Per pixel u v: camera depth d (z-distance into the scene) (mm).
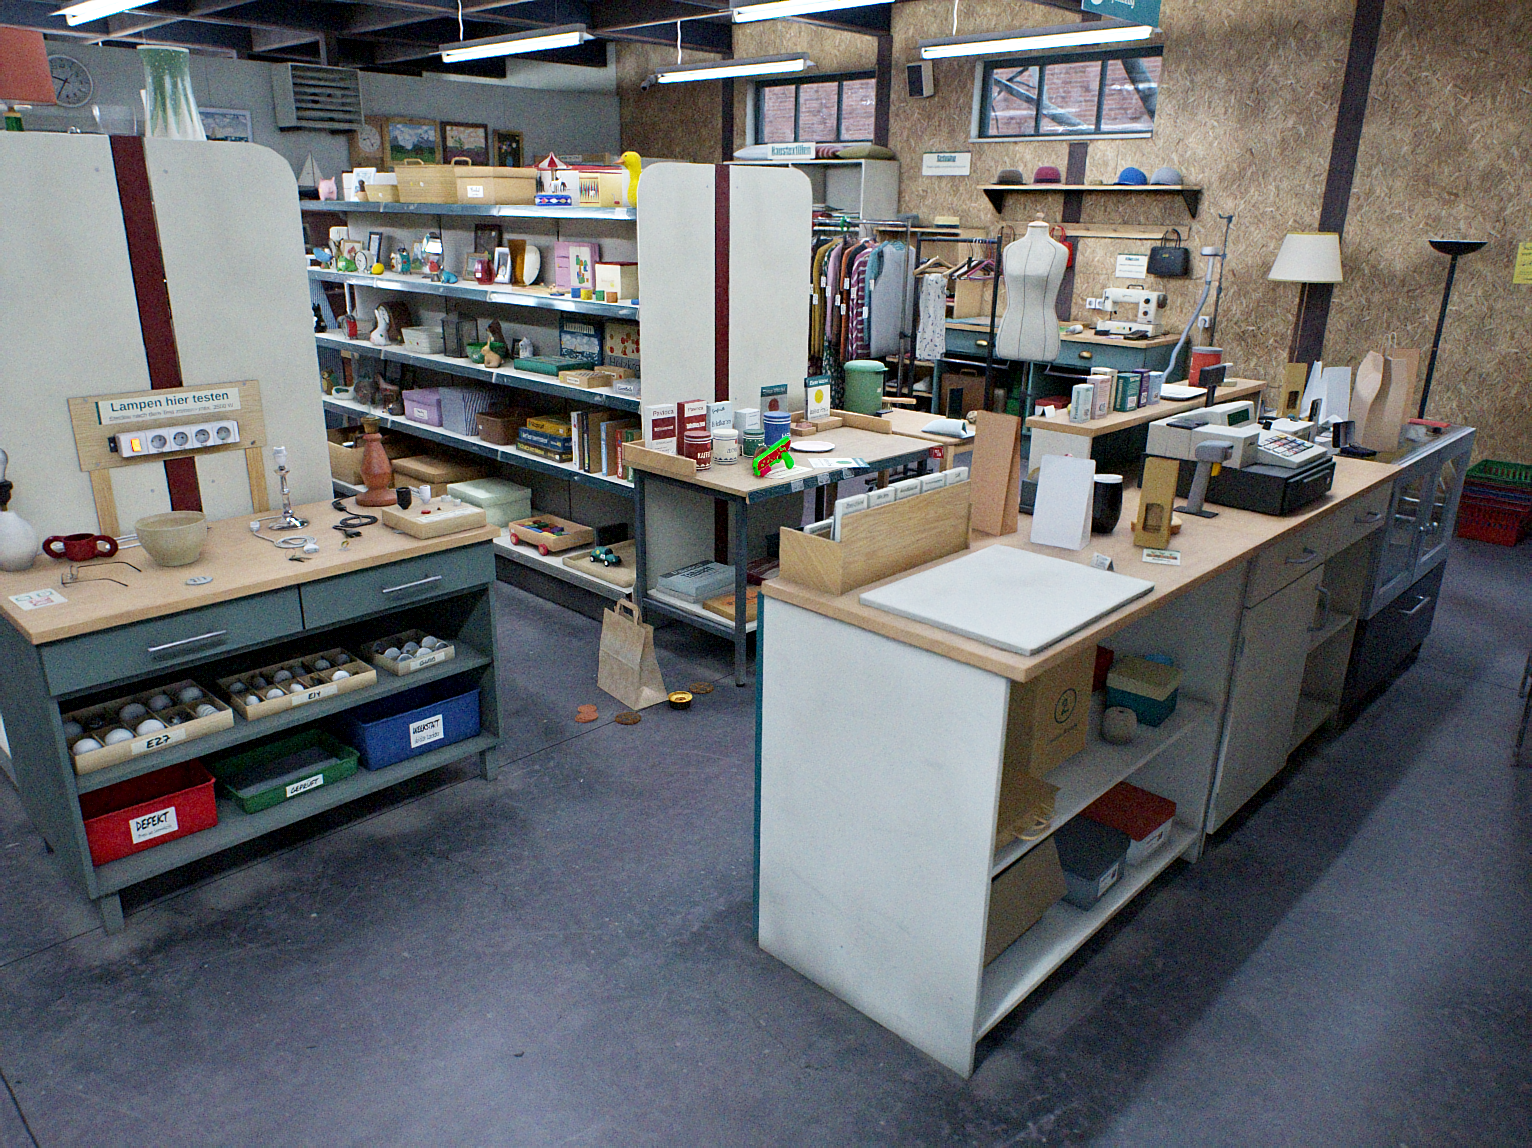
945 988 2188
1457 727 3743
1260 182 6662
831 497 4979
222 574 2634
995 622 2033
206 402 3017
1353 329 6490
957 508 2447
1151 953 2585
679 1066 2226
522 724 3662
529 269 5050
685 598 4185
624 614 3856
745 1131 2072
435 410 5382
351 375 8791
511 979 2466
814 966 2459
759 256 4413
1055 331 5661
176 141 2819
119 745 2555
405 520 2964
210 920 2651
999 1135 2072
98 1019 2328
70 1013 2344
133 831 2651
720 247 4249
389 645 3231
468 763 3404
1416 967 2551
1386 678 4127
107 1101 2119
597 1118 2097
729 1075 2205
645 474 4063
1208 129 6801
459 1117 2094
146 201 2802
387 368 6181
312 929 2624
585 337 4839
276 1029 2308
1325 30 6243
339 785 2996
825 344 6521
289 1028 2311
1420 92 5996
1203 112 6799
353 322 5799
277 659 3151
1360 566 3525
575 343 4899
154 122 2897
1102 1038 2318
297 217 3080
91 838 2589
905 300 6263
